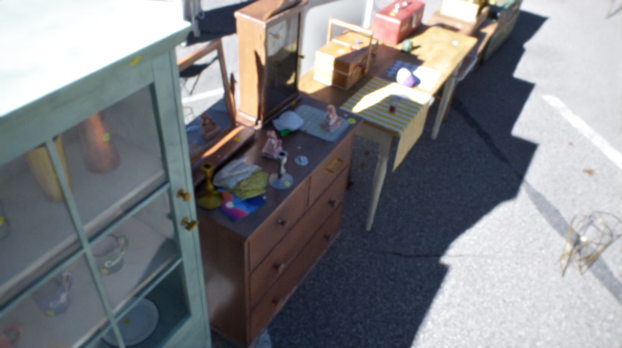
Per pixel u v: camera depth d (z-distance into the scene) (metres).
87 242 1.067
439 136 3.465
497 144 3.445
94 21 1.001
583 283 2.564
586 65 4.479
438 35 2.974
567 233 2.833
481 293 2.466
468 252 2.665
